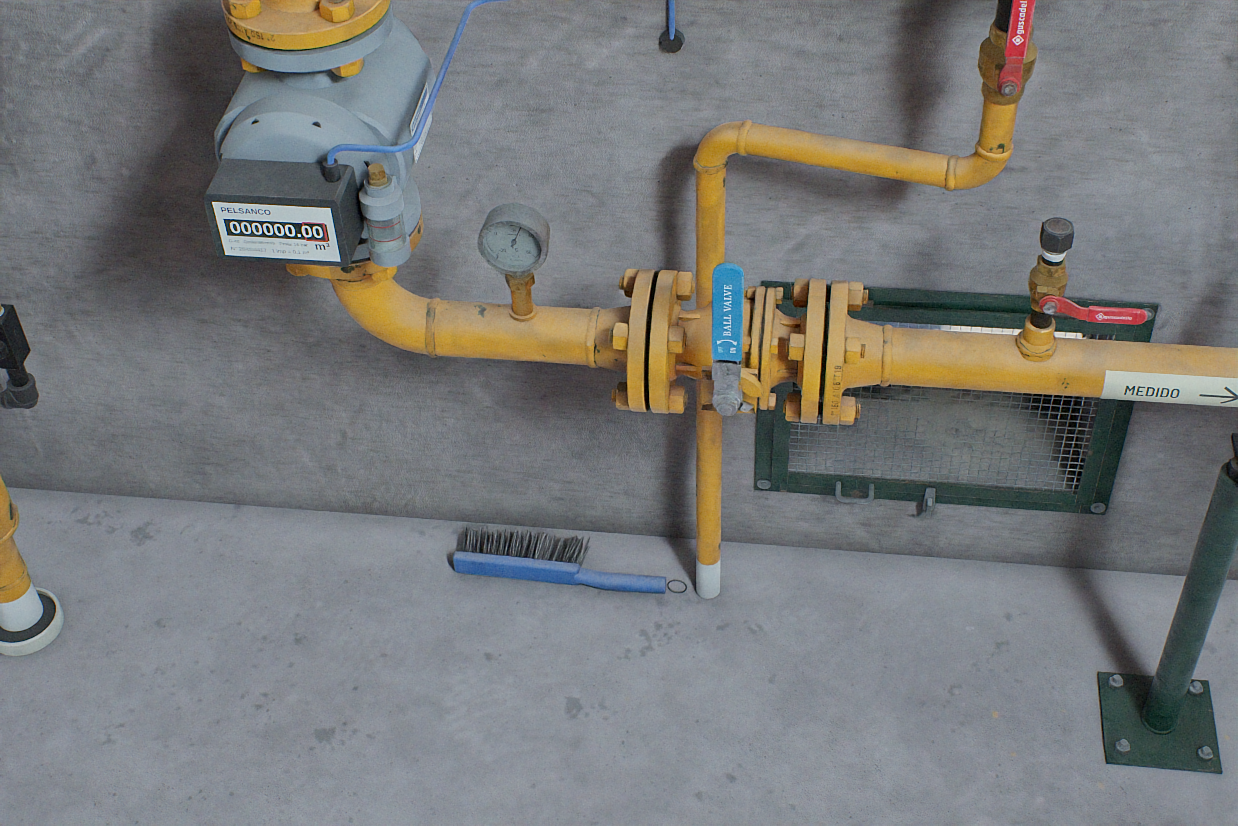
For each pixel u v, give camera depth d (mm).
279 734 2141
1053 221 1595
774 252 1978
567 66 1833
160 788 2088
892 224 1926
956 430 2285
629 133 1885
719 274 1546
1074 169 1841
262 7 1495
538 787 2071
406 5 1805
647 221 1970
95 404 2322
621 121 1875
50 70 1928
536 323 1750
